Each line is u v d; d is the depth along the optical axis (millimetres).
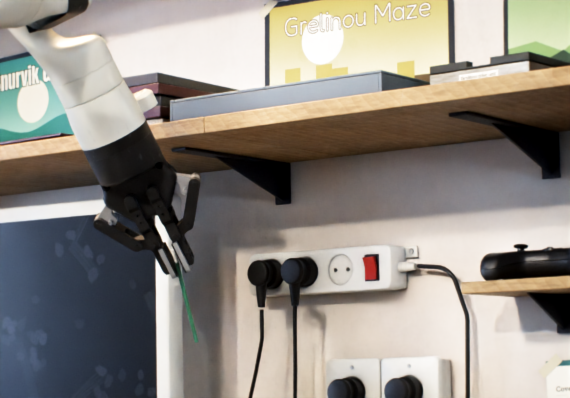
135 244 1795
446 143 2045
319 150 2090
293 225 2199
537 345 1965
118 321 2157
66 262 2216
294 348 2098
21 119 2526
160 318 2116
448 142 2036
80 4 1692
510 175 2004
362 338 2117
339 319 2141
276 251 2213
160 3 2374
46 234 2240
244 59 2273
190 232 2307
